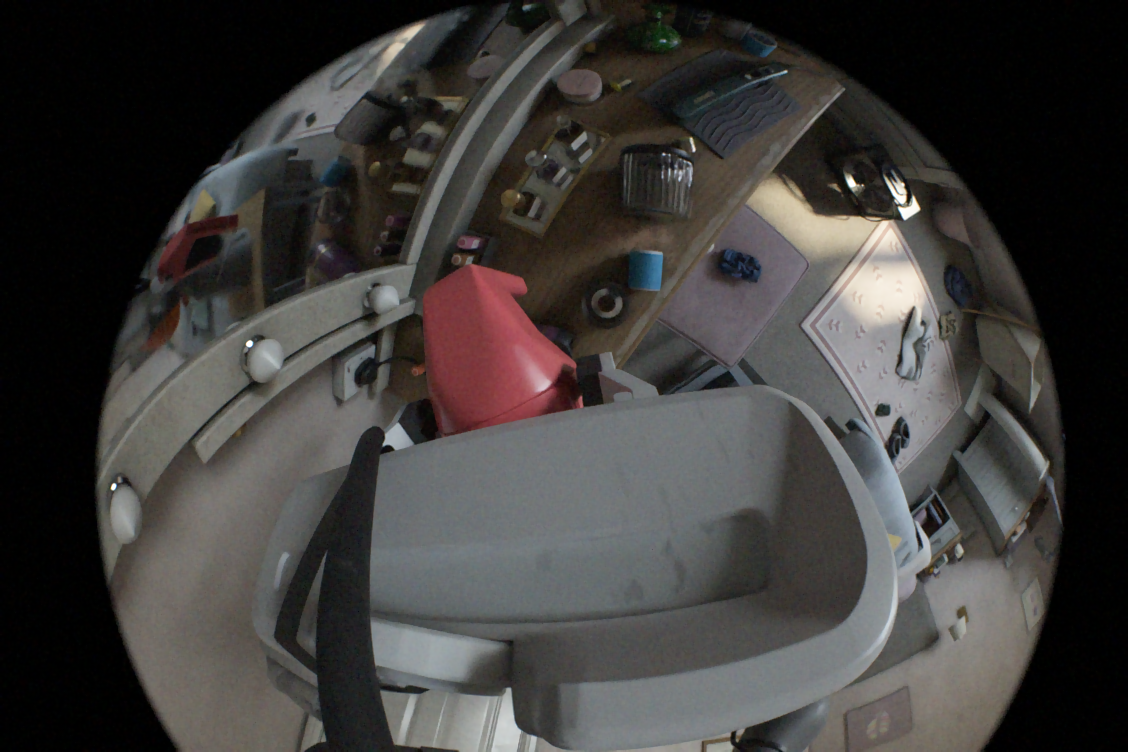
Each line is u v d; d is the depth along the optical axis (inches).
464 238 11.95
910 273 20.57
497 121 7.26
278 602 2.12
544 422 2.92
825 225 23.71
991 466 23.03
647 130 8.27
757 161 8.07
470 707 35.38
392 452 3.32
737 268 20.87
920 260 17.20
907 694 32.68
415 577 2.20
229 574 8.63
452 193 10.58
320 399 15.09
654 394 3.35
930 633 35.63
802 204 22.84
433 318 3.92
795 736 8.76
